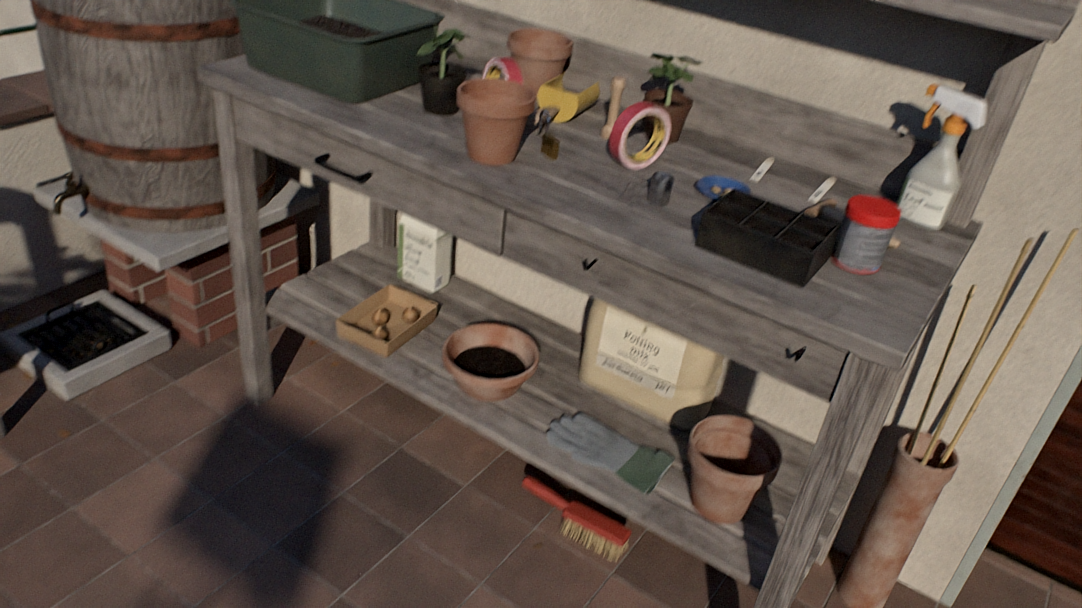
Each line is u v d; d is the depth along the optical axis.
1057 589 1.939
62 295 2.482
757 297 1.201
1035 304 1.447
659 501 1.652
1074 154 1.388
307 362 2.341
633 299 1.365
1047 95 1.376
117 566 1.733
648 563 1.880
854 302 1.210
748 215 1.289
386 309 2.093
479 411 1.817
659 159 1.568
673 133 1.623
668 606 1.791
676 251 1.281
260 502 1.911
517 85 1.487
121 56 1.872
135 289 2.447
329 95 1.650
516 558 1.854
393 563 1.810
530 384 1.912
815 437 1.886
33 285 2.445
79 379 2.119
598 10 1.769
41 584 1.680
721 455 1.678
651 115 1.611
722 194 1.439
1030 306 1.452
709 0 1.628
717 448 1.671
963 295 1.579
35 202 2.355
